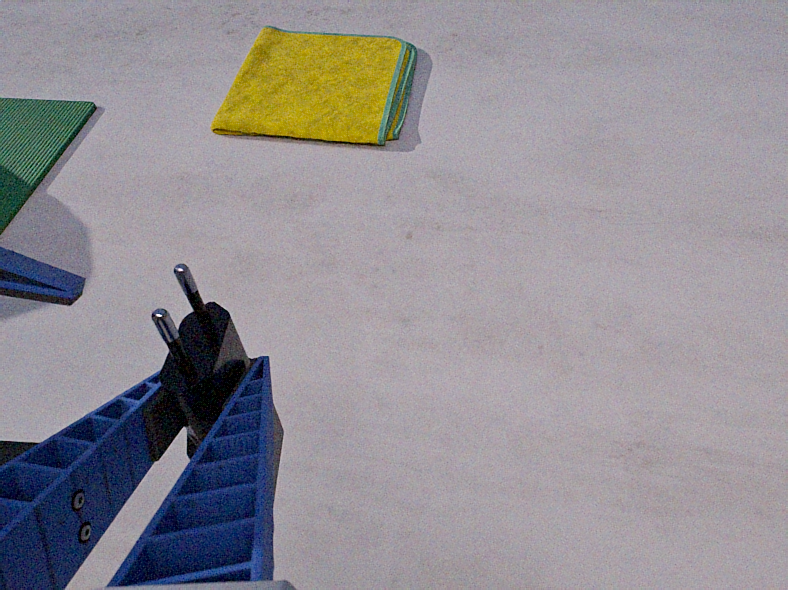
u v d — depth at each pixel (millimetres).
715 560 228
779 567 226
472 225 353
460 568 230
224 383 134
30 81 483
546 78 453
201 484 98
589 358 289
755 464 252
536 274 326
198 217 369
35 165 405
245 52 500
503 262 333
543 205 361
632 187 368
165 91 465
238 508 91
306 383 287
